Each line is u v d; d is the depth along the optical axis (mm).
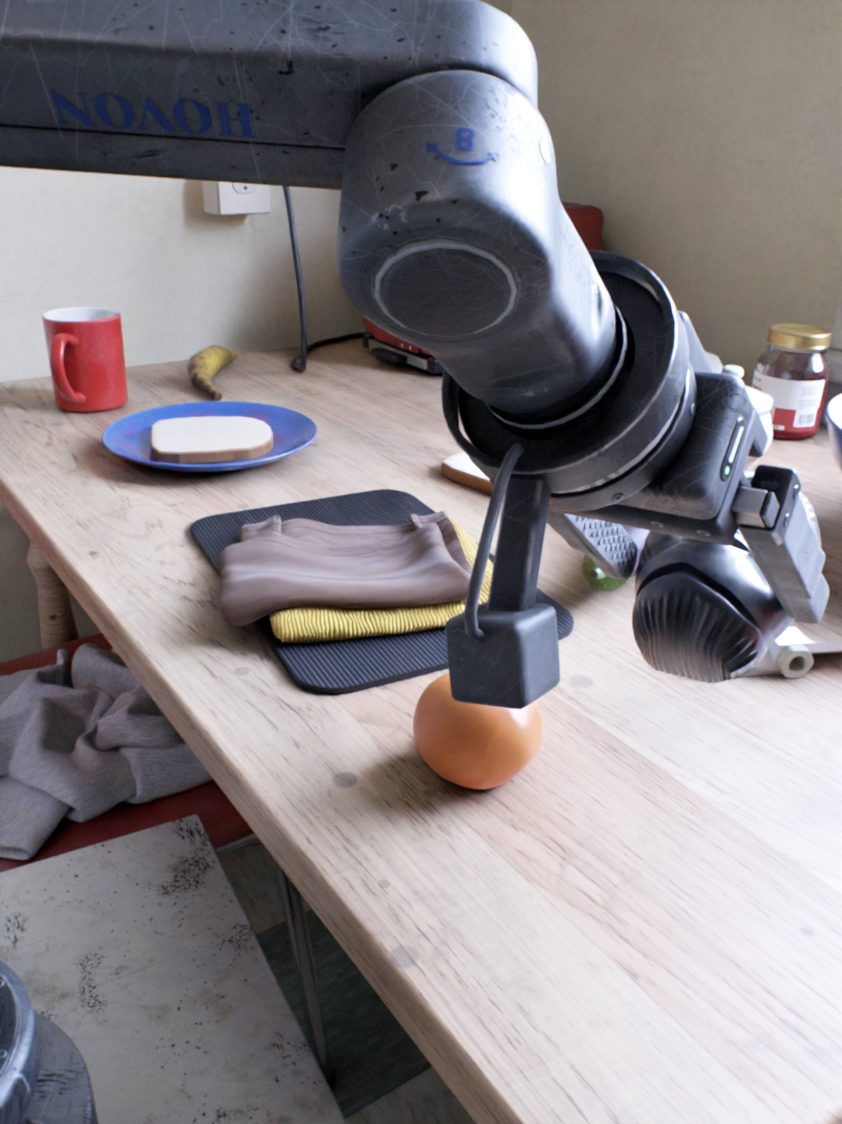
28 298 1145
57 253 1144
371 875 415
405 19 212
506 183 192
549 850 432
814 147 1038
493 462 262
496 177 191
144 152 231
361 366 1228
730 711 536
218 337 1298
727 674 388
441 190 188
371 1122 1108
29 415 1005
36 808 857
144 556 701
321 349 1308
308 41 208
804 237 1071
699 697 548
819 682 566
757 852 434
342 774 478
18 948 558
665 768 488
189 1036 508
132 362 1244
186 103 217
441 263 196
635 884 414
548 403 247
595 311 240
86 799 855
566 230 230
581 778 479
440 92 197
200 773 909
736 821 453
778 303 1117
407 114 198
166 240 1211
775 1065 337
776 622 387
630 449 251
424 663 566
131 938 567
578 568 700
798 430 978
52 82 214
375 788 468
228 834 892
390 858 425
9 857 827
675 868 424
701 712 535
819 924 396
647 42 1185
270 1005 527
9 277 1125
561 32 1296
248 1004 527
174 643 589
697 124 1153
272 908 1400
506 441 269
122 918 580
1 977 416
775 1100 325
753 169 1105
